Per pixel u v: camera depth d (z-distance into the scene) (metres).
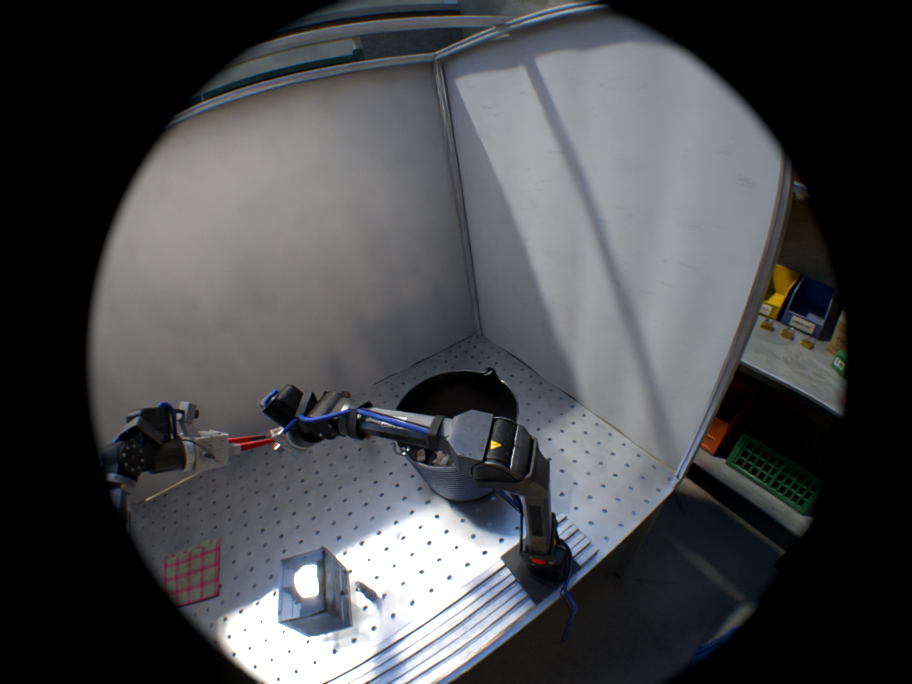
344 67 0.781
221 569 0.806
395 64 0.839
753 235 0.479
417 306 1.289
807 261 1.103
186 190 0.739
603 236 0.741
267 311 0.998
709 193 0.507
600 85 0.571
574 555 0.707
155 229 0.735
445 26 0.602
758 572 1.158
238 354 1.005
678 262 0.615
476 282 1.348
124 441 0.415
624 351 0.846
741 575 1.175
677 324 0.676
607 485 0.866
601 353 0.916
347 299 1.129
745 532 1.309
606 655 1.079
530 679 1.061
